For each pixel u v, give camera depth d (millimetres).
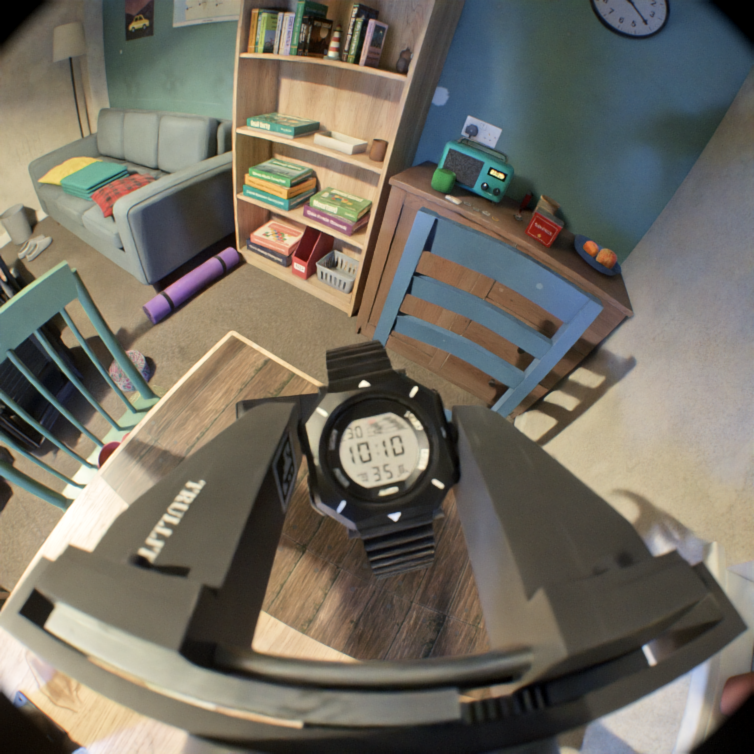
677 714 147
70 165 1235
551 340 627
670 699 177
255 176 1303
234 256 1631
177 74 1217
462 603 348
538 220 878
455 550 392
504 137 987
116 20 924
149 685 195
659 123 647
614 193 918
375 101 1056
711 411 424
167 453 377
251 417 98
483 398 1525
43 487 427
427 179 1011
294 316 1579
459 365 1405
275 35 817
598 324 951
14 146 1050
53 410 887
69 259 1454
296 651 277
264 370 492
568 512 61
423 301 1264
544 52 683
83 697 148
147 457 364
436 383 1533
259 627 284
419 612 333
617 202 934
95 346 1192
